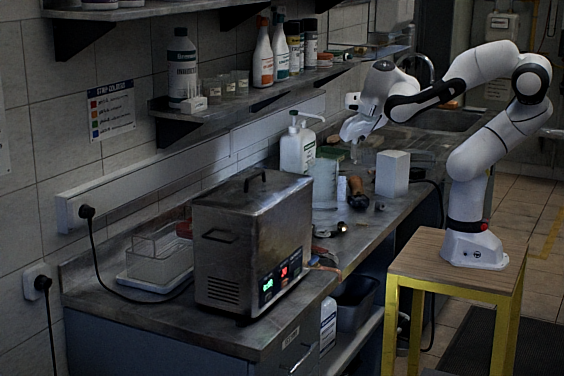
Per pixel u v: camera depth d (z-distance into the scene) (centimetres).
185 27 230.4
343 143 347.2
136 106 214.2
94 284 201.2
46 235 188.8
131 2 181.1
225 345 173.9
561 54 528.1
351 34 356.4
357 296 277.5
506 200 538.6
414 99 221.8
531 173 594.8
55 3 177.6
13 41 169.6
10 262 179.1
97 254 205.9
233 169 271.7
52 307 195.0
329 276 207.3
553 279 411.0
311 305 193.3
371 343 285.2
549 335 350.8
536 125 217.0
